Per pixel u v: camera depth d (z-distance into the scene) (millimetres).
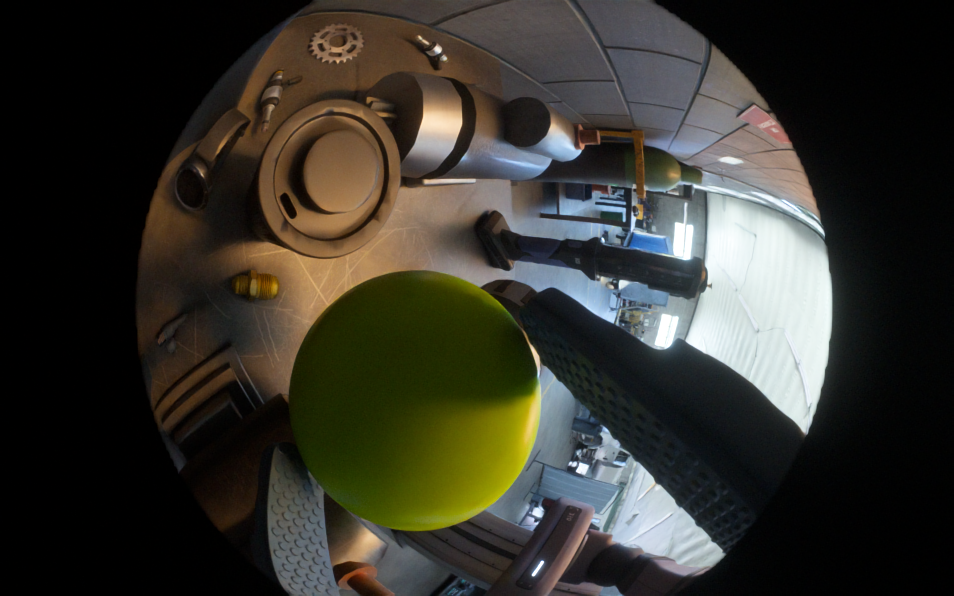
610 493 3790
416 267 333
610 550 278
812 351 1293
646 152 995
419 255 333
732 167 1023
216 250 129
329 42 130
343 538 84
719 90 213
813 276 1385
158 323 74
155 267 65
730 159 822
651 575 149
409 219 307
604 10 133
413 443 58
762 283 4142
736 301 6323
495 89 378
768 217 3375
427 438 59
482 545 421
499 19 208
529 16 194
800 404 1310
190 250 104
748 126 286
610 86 453
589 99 599
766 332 3696
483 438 60
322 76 152
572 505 354
